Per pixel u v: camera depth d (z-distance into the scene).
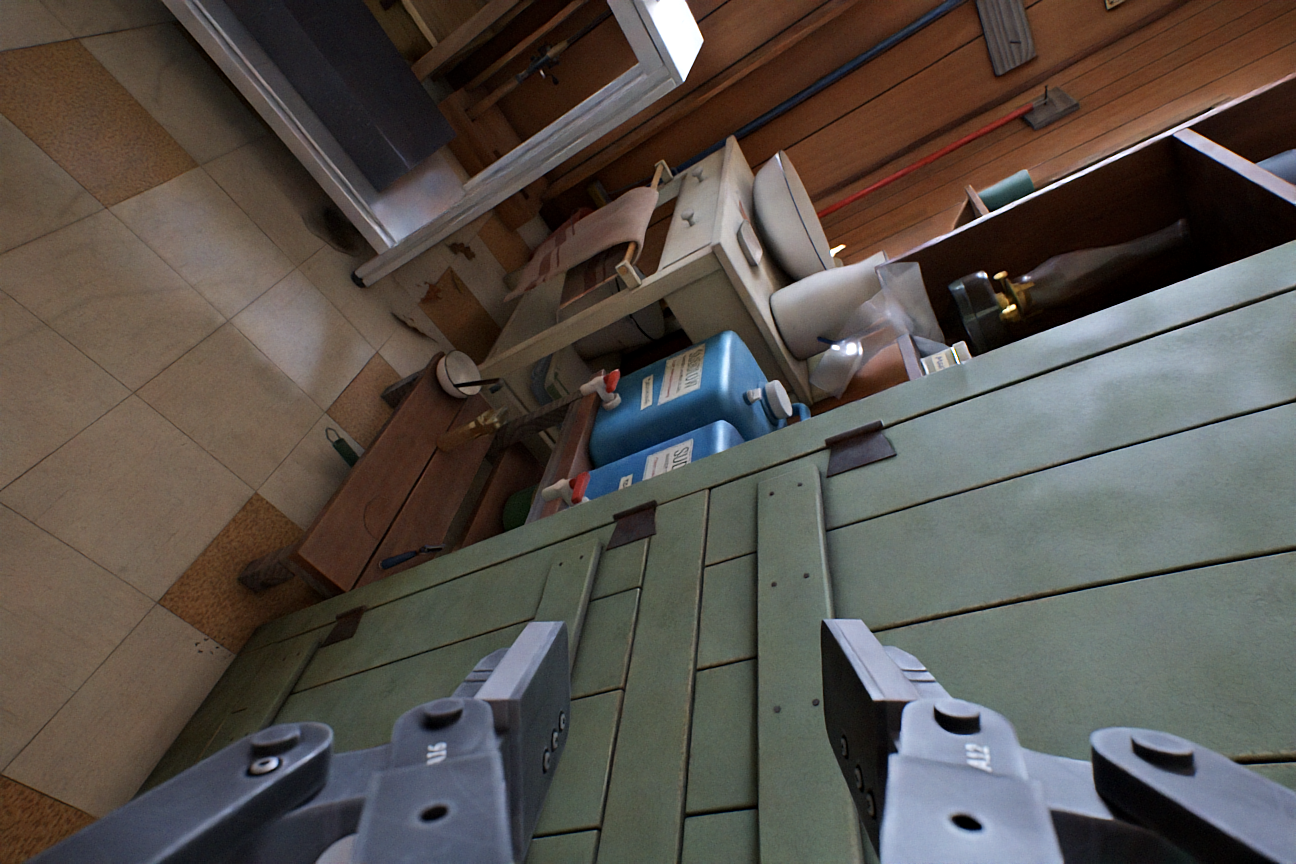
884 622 0.491
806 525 0.586
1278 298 0.523
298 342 1.374
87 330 1.063
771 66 2.120
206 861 0.070
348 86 1.398
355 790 0.083
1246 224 0.930
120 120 1.240
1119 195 1.091
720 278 1.327
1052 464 0.515
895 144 2.204
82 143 1.169
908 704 0.089
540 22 2.139
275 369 1.306
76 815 0.866
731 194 1.509
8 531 0.904
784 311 1.401
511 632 0.724
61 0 1.241
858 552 0.550
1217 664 0.373
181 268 1.225
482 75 2.107
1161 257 1.139
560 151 1.326
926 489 0.560
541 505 1.176
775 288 1.560
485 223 2.151
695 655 0.568
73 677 0.904
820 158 2.258
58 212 1.096
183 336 1.181
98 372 1.053
